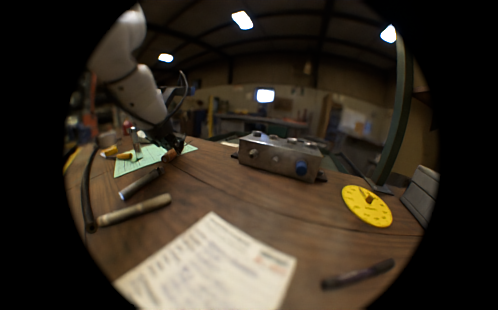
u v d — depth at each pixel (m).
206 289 0.061
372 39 1.242
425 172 0.086
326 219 0.154
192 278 0.068
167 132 0.213
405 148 0.171
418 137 0.133
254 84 5.021
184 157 0.329
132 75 0.080
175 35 2.047
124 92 0.089
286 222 0.154
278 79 4.756
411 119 0.138
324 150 0.803
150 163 0.259
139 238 0.085
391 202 0.160
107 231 0.065
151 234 0.098
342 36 1.824
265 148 0.282
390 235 0.087
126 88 0.086
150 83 0.120
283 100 4.704
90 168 0.155
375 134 3.323
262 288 0.068
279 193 0.220
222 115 2.670
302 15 1.587
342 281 0.055
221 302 0.051
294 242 0.121
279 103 4.861
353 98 3.388
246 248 0.112
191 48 3.620
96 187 0.116
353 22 1.097
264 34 2.892
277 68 4.558
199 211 0.157
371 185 0.235
